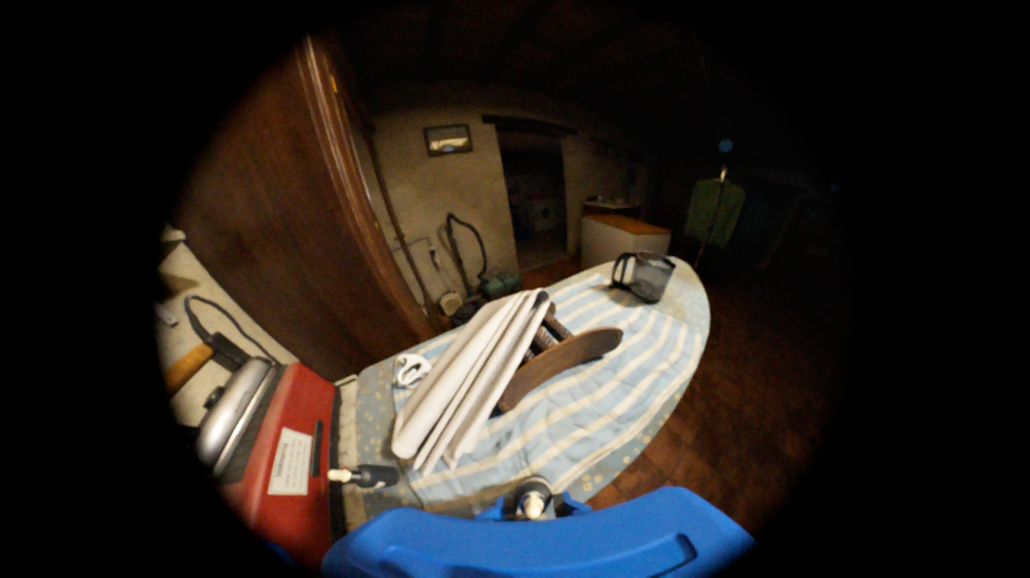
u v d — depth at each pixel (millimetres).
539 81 632
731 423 386
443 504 96
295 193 160
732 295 1221
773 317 714
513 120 991
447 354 208
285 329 271
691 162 1796
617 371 220
